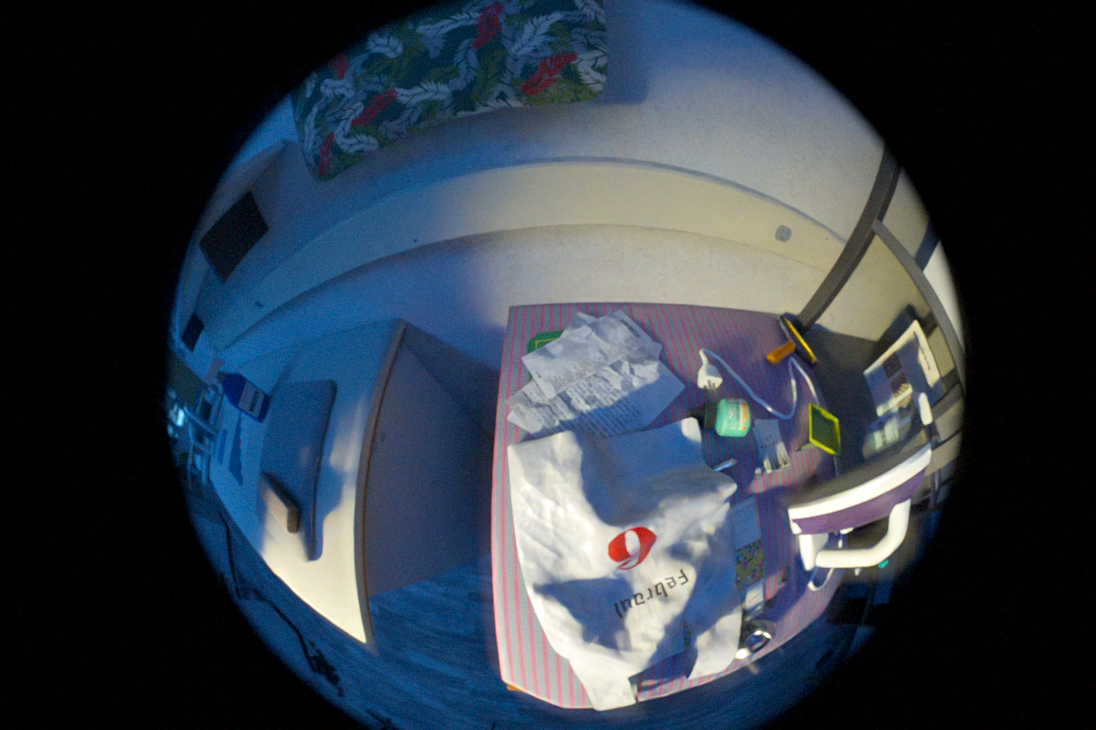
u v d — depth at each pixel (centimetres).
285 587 51.1
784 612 15.1
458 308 43.2
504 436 32.0
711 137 16.3
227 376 18.6
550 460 27.2
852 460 27.4
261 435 29.3
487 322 47.3
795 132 9.8
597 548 22.6
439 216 23.5
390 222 22.4
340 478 27.3
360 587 20.0
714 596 19.6
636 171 19.9
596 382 34.9
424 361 57.8
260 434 29.4
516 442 31.5
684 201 22.5
